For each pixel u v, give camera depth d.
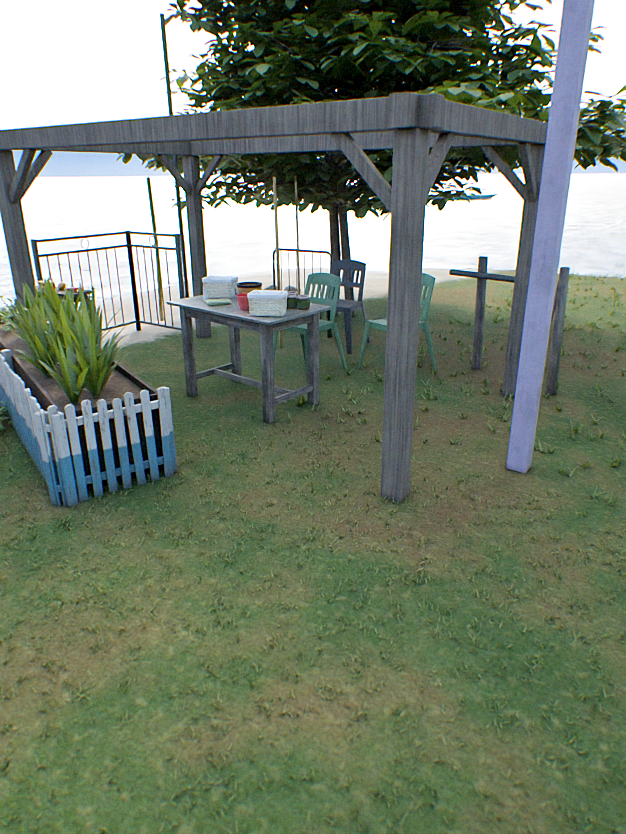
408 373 2.883
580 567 2.594
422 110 2.459
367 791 1.657
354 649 2.154
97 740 1.813
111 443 3.146
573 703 1.928
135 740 1.812
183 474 3.425
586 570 2.574
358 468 3.482
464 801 1.629
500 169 4.153
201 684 2.010
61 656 2.131
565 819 1.582
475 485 3.283
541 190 2.913
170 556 2.687
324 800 1.634
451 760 1.743
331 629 2.249
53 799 1.642
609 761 1.737
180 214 6.277
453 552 2.702
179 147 5.529
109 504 3.117
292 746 1.789
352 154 2.715
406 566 2.608
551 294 3.069
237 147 5.325
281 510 3.050
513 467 3.433
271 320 3.813
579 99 2.768
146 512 3.041
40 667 2.084
